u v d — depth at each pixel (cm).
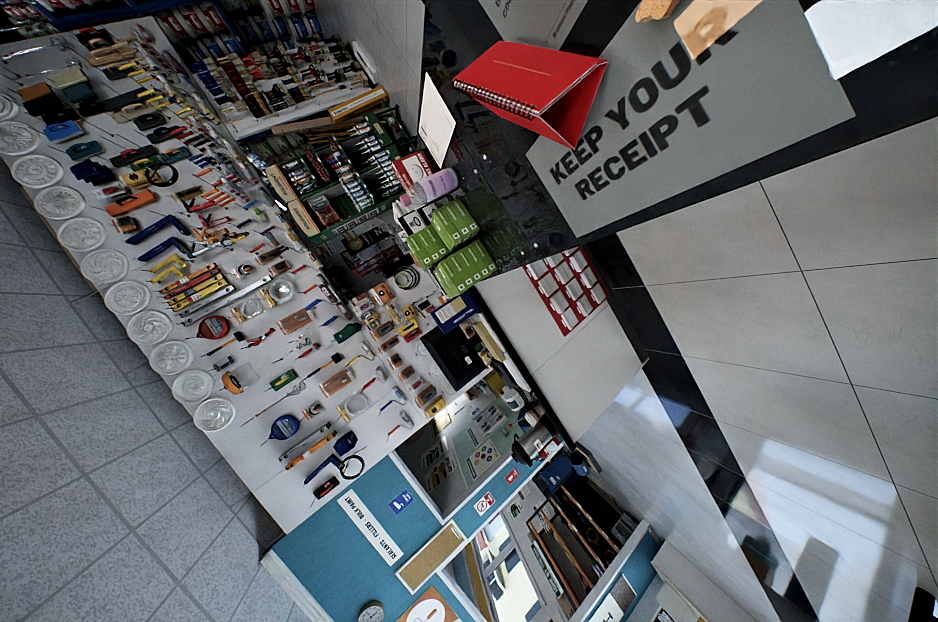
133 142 218.3
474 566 505.0
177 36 266.0
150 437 195.7
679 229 105.6
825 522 119.5
